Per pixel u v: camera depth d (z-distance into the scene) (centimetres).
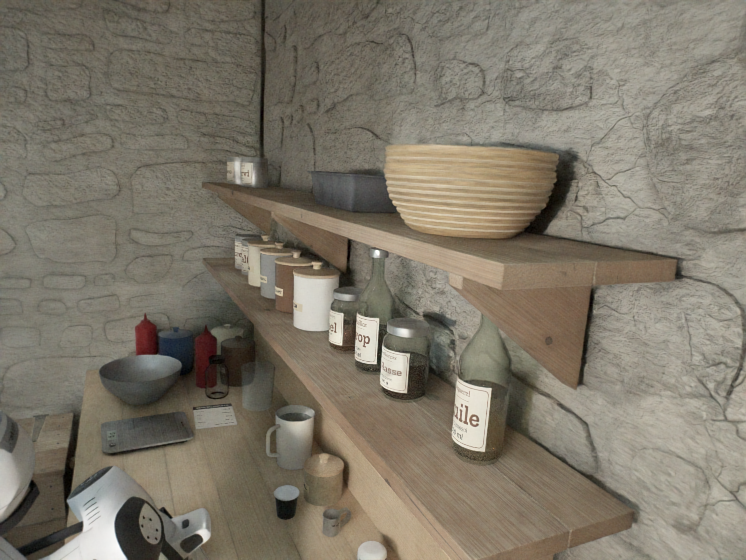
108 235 212.5
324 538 125.1
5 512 57.2
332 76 153.6
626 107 67.2
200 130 219.3
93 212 209.2
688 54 59.8
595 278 54.7
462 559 57.0
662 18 62.3
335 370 106.2
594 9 71.0
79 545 68.9
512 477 71.6
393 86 121.2
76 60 196.5
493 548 57.6
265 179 186.1
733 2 55.2
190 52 211.7
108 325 219.0
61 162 201.3
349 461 143.9
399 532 118.9
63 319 212.3
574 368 72.0
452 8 99.4
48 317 210.0
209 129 220.7
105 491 74.7
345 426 85.8
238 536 124.1
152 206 216.9
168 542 79.9
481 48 92.9
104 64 200.3
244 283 179.4
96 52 198.5
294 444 150.4
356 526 130.0
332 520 124.7
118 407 184.9
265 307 150.5
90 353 219.2
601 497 68.2
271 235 221.5
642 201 65.7
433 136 107.5
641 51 64.9
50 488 172.0
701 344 59.0
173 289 227.6
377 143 129.5
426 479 69.9
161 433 164.4
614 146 69.0
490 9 90.3
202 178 222.4
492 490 68.3
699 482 60.1
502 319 64.9
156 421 171.8
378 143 129.0
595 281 54.7
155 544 71.7
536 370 83.7
